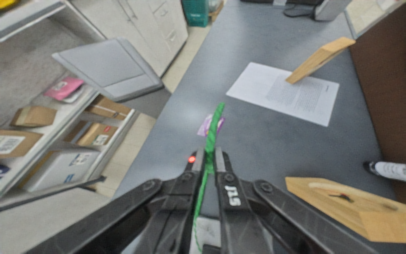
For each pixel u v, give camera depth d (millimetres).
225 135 226
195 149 216
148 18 944
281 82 281
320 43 343
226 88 279
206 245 150
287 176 191
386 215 92
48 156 682
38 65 617
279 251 153
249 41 359
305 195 148
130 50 445
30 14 449
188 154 213
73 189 732
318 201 130
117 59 448
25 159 549
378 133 213
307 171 193
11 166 534
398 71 213
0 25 401
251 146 215
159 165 206
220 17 431
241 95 268
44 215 510
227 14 440
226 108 254
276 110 247
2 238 393
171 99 270
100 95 828
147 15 927
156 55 1162
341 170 192
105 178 948
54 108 673
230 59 325
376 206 115
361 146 208
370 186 181
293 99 258
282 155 206
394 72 218
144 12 894
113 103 887
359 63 286
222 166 62
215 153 79
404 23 225
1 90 538
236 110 251
